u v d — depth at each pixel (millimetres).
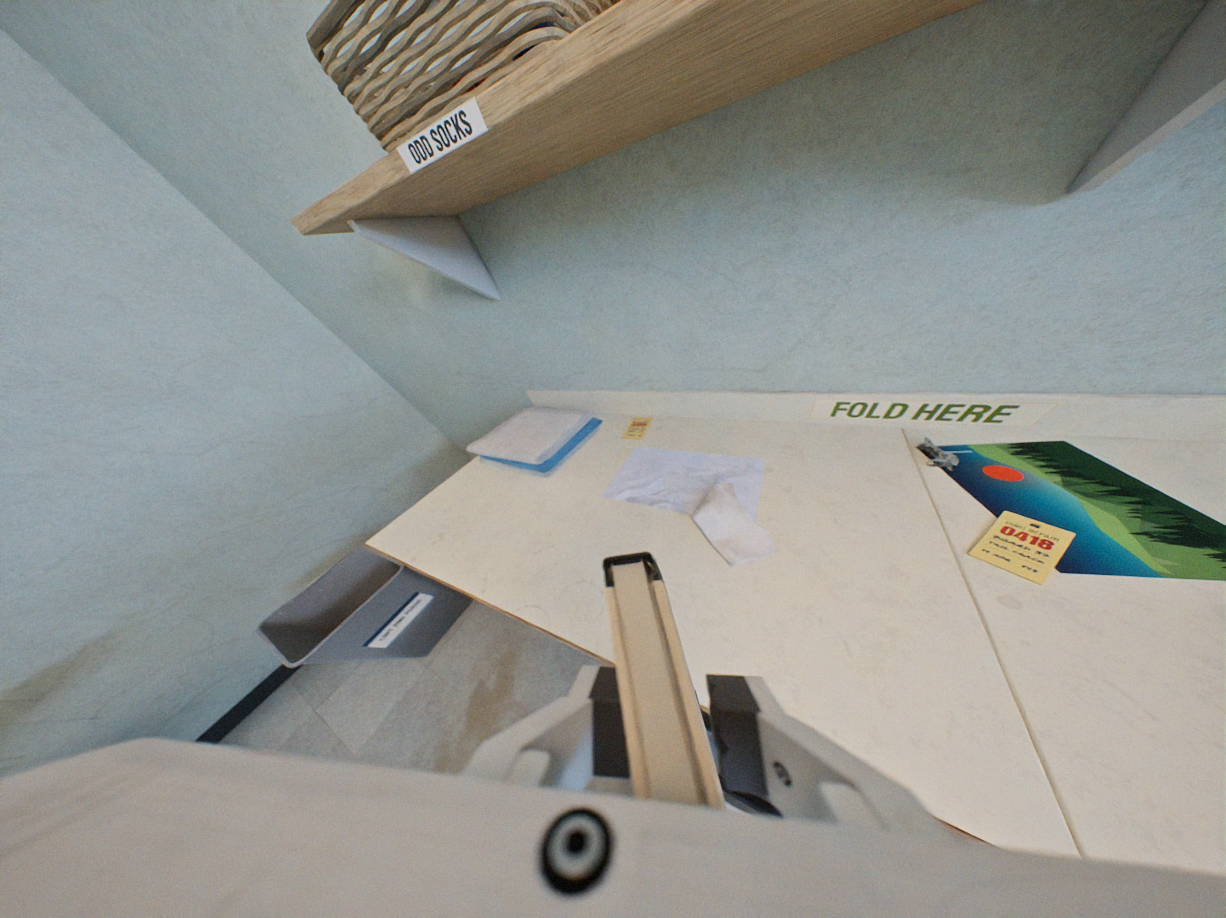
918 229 381
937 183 346
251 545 1045
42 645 752
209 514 949
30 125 638
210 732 1031
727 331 580
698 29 206
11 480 685
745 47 241
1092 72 266
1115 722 249
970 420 538
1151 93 255
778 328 542
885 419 596
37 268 669
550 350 795
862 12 231
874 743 265
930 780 243
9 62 611
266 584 1097
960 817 227
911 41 284
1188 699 252
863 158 350
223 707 1057
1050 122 292
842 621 346
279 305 999
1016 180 326
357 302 922
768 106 344
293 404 1073
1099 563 343
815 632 342
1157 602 306
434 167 330
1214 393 408
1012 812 224
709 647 351
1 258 637
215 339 898
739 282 503
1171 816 211
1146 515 375
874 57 297
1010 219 349
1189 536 348
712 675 75
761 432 675
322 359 1119
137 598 861
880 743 265
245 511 1017
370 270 789
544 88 241
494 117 268
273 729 1055
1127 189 307
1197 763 226
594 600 426
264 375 998
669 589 417
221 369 918
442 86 285
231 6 442
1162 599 307
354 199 385
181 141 668
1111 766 232
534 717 60
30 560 720
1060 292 382
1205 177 287
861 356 531
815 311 498
